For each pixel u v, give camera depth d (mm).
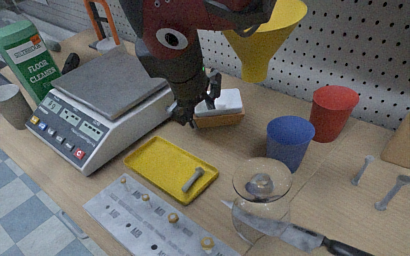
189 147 583
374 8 442
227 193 497
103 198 479
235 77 738
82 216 504
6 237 1641
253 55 442
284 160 467
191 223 427
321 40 527
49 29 1300
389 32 450
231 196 492
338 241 395
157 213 446
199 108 603
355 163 506
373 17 451
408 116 427
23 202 1799
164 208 450
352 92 496
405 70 469
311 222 443
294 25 398
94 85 598
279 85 660
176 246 406
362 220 434
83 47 962
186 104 511
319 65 562
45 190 556
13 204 1799
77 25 1125
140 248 411
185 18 294
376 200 453
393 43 456
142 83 580
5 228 1684
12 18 1535
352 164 505
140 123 577
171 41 375
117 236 428
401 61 465
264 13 245
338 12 478
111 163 581
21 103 653
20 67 618
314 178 496
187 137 604
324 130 517
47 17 1263
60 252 1534
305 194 477
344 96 513
